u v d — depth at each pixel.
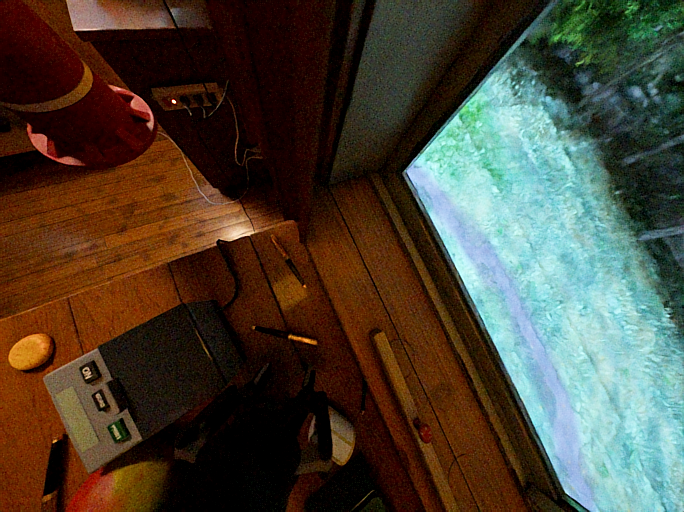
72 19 0.346
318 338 0.325
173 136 0.642
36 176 0.820
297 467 0.114
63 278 0.774
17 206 0.778
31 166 0.822
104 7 0.370
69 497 0.204
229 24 0.125
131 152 0.298
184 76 0.502
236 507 0.077
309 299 0.335
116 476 0.170
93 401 0.175
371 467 0.302
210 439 0.124
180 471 0.205
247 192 1.082
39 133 0.267
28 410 0.211
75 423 0.167
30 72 0.187
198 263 0.300
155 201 0.940
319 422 0.142
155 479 0.181
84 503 0.152
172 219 0.944
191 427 0.131
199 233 0.965
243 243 0.326
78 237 0.820
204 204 1.003
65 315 0.241
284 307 0.321
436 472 0.230
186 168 1.018
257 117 0.151
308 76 0.059
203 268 0.300
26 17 0.173
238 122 0.701
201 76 0.483
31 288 0.737
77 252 0.807
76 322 0.243
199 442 0.127
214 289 0.298
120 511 0.155
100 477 0.168
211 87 0.540
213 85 0.543
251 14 0.068
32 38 0.179
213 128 0.679
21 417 0.208
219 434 0.128
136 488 0.169
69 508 0.152
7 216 0.760
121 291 0.264
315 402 0.168
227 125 0.693
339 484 0.267
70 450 0.214
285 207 0.238
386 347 0.248
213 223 0.994
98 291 0.257
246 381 0.283
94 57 0.745
